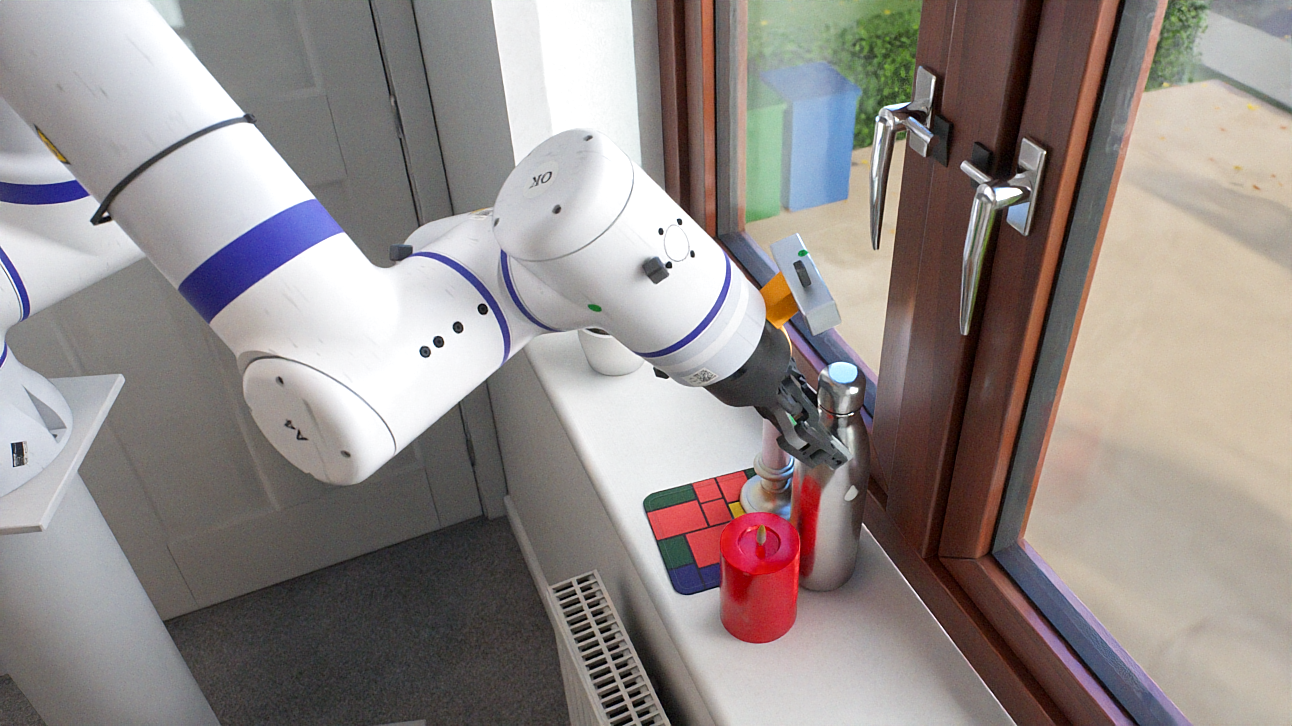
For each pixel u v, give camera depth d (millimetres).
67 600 1133
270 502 2023
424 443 2116
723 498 1086
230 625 2060
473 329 676
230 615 2078
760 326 745
